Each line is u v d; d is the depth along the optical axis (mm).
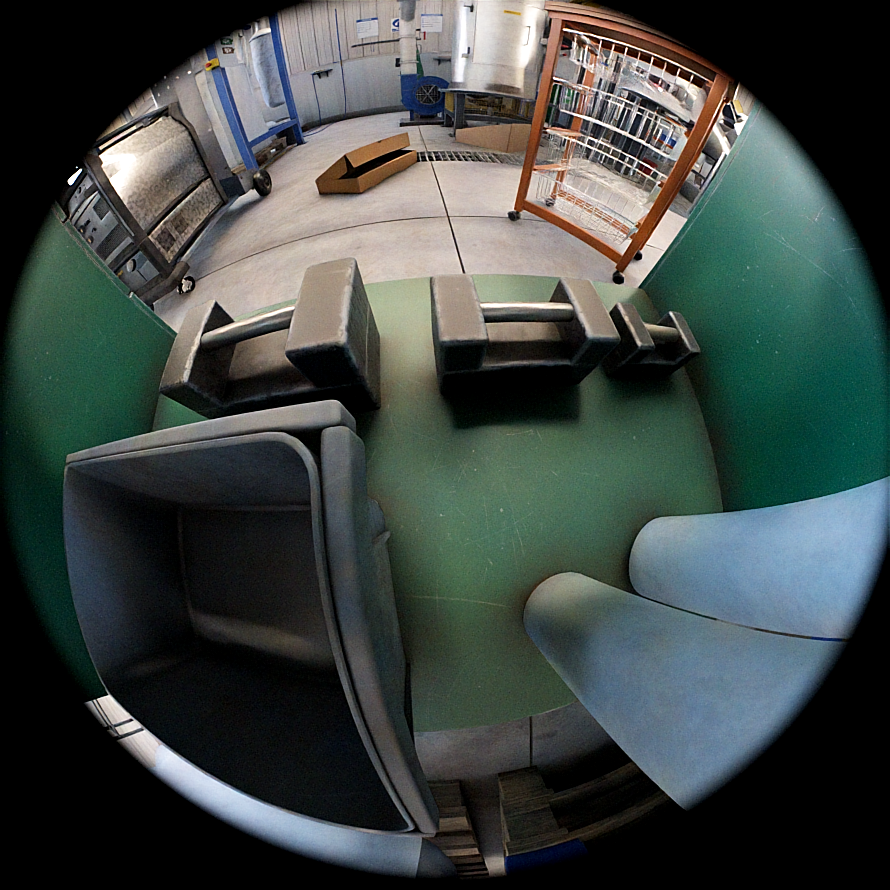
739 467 248
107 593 83
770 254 113
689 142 159
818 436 101
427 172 894
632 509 279
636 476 292
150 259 394
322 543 82
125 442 88
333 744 102
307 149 1274
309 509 267
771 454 185
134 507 171
